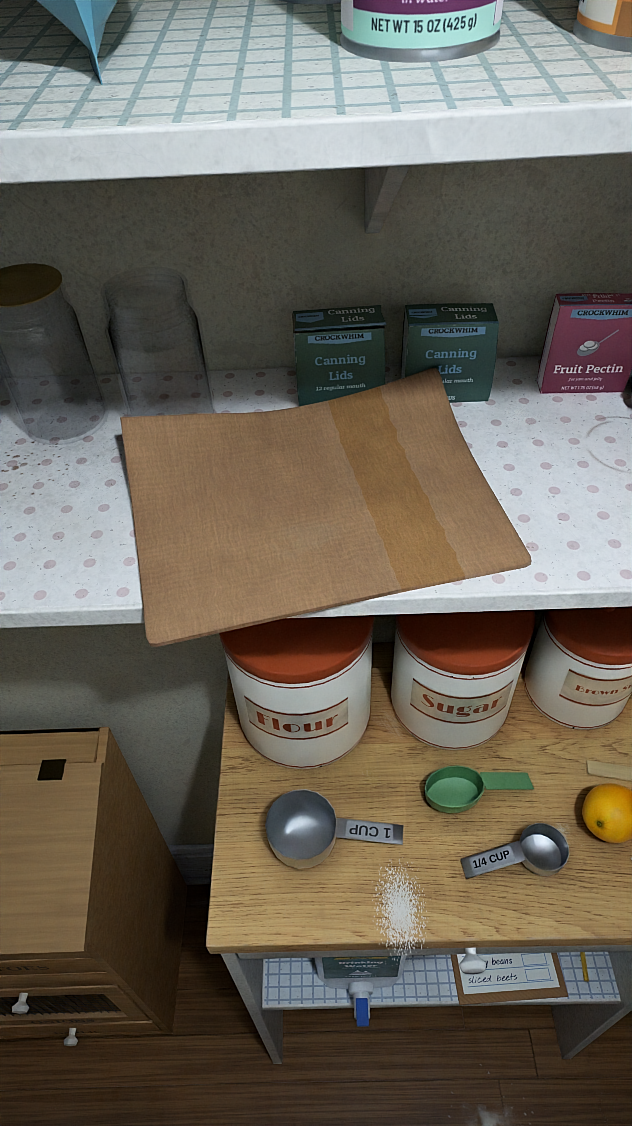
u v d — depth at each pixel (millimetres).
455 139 296
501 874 832
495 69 322
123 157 300
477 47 336
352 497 577
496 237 625
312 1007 1154
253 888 833
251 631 798
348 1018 1527
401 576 521
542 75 314
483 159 302
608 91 296
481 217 613
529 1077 1450
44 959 1101
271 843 816
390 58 335
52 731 1161
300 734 858
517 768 917
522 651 813
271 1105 1437
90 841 1064
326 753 905
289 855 854
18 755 1136
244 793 909
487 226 618
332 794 904
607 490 578
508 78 313
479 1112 1417
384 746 944
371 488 583
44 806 1086
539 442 620
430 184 593
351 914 810
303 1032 1517
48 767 1106
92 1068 1489
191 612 507
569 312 607
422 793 900
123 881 1213
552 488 582
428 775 915
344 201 602
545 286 659
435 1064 1469
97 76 336
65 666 1095
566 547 539
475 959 829
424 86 311
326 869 844
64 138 295
